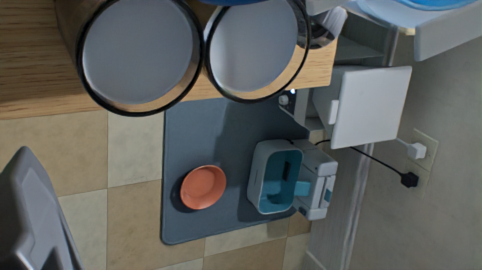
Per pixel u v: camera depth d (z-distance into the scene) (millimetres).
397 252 1689
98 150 1531
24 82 467
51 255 164
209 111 1632
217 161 1717
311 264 2032
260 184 1727
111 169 1572
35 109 480
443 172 1504
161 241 1751
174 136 1614
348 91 1355
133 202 1648
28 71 465
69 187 1538
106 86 388
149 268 1772
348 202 1826
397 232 1678
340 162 1835
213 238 1840
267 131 1756
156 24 385
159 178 1654
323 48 588
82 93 492
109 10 368
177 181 1681
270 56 437
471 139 1418
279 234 1968
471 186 1435
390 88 1411
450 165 1482
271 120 1746
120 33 377
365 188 1774
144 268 1763
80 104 496
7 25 445
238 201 1818
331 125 1409
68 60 476
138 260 1740
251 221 1878
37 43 460
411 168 1587
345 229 1848
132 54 386
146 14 380
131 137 1559
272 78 446
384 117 1443
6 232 125
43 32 458
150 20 382
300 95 1500
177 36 395
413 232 1623
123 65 387
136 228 1689
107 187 1590
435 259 1567
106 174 1572
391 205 1685
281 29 432
